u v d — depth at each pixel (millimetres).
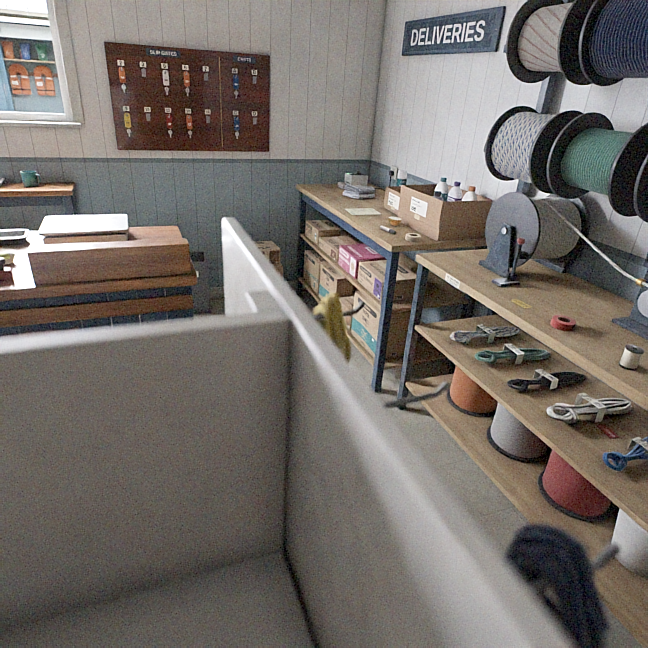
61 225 1835
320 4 3124
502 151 1913
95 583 477
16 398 365
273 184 3541
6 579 437
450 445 2371
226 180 3407
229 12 2964
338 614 397
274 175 3514
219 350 410
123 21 2796
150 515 464
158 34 2884
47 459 398
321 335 397
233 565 535
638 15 1373
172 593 502
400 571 277
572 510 1773
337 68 3339
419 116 3048
